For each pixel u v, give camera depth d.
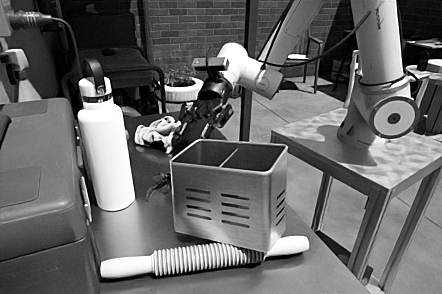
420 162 0.859
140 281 0.447
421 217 1.082
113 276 0.432
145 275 0.456
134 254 0.492
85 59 0.470
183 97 3.609
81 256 0.363
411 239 1.136
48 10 2.193
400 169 0.824
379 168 0.826
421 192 1.034
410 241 1.130
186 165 0.470
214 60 0.727
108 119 0.499
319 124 1.084
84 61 0.483
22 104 0.579
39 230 0.324
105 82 0.487
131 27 2.628
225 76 0.761
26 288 0.352
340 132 0.976
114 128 0.512
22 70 0.716
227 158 0.498
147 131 0.839
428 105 2.871
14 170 0.374
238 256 0.458
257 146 0.510
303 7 0.800
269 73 0.811
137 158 0.762
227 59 0.722
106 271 0.429
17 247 0.322
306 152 0.938
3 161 0.397
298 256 0.494
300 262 0.483
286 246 0.475
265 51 0.883
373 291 1.262
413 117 0.738
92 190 0.641
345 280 0.454
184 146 0.823
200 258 0.447
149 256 0.450
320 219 1.471
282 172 0.464
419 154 0.901
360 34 0.701
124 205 0.588
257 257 0.463
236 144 0.528
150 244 0.512
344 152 0.903
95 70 0.467
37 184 0.349
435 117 2.868
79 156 0.501
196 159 0.562
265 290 0.438
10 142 0.444
